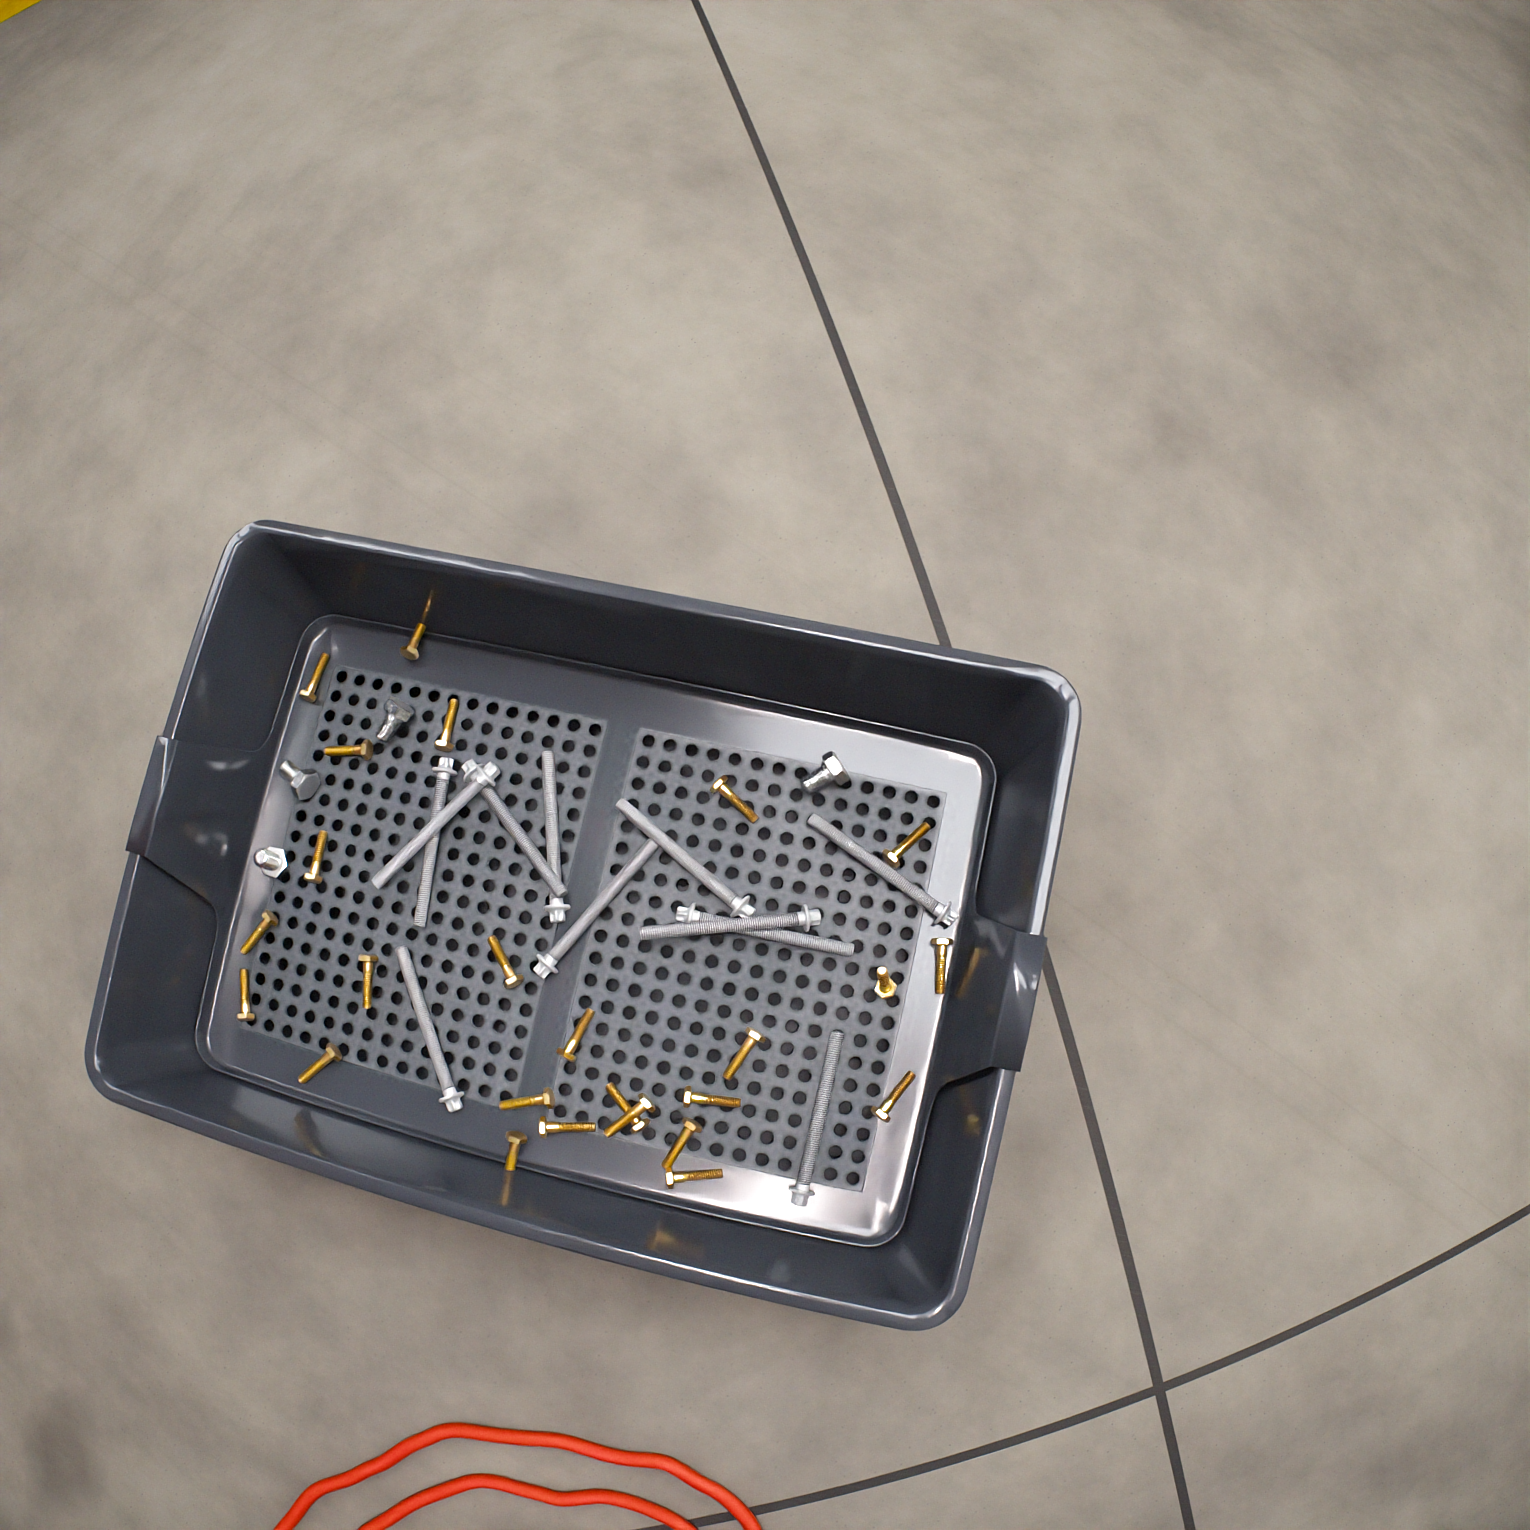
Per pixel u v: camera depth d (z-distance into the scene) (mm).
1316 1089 659
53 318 793
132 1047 582
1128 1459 610
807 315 774
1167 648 720
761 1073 646
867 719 680
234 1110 577
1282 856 691
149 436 761
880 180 803
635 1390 624
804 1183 621
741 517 739
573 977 659
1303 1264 635
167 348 779
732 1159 635
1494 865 688
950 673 606
